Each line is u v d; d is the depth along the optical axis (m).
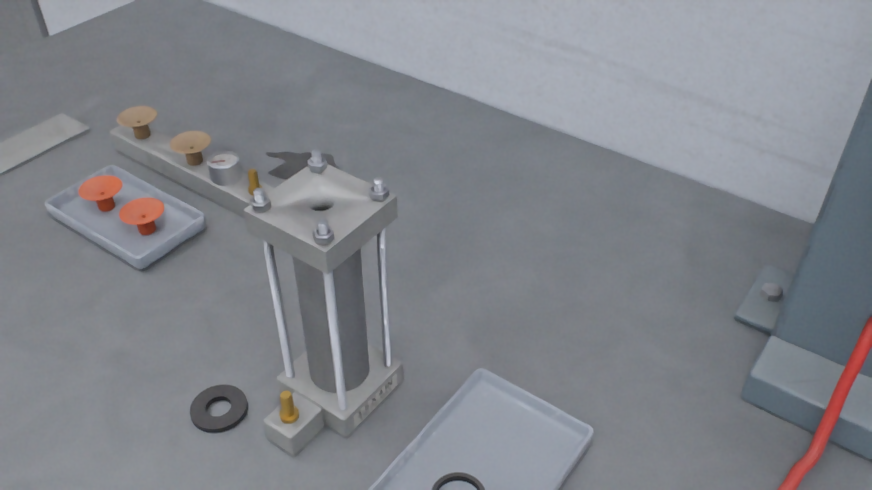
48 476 0.575
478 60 0.942
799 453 0.590
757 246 0.763
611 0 0.802
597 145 0.890
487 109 0.945
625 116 0.864
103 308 0.700
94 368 0.649
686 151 0.843
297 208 0.512
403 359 0.657
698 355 0.661
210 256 0.751
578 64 0.864
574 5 0.829
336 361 0.555
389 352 0.613
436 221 0.790
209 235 0.773
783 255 0.753
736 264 0.744
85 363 0.653
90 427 0.606
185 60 1.032
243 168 0.856
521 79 0.919
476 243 0.765
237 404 0.616
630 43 0.815
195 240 0.768
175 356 0.659
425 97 0.965
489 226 0.784
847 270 0.572
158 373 0.646
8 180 0.839
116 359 0.657
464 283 0.724
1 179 0.840
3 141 0.893
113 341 0.671
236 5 1.148
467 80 0.968
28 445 0.595
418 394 0.630
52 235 0.773
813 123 0.748
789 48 0.725
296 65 1.023
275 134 0.905
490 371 0.648
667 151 0.856
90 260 0.746
